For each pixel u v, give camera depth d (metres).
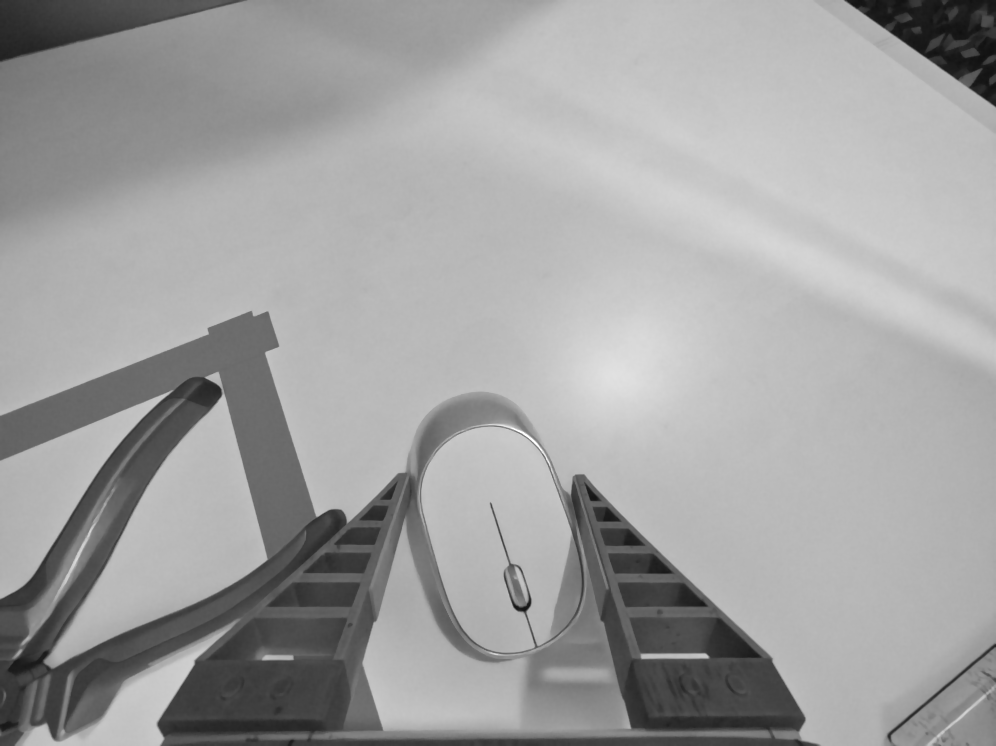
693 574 0.169
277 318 0.213
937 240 0.239
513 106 0.279
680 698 0.091
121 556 0.169
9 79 0.283
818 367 0.206
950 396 0.201
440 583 0.146
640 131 0.271
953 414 0.198
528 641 0.145
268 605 0.111
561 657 0.158
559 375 0.203
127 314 0.213
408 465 0.185
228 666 0.095
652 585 0.121
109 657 0.141
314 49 0.301
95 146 0.259
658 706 0.090
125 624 0.160
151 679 0.153
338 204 0.244
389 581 0.167
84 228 0.234
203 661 0.096
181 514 0.176
